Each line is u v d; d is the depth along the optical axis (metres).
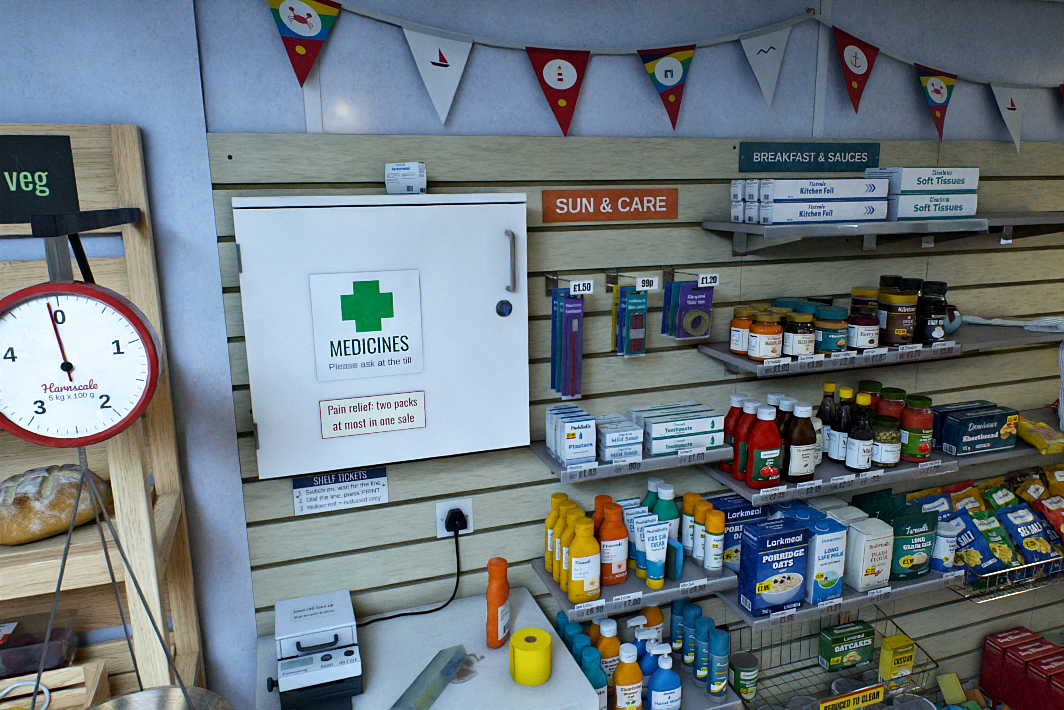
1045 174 2.123
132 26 1.336
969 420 1.879
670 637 1.916
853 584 1.848
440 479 1.700
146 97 1.365
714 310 1.851
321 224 1.345
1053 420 2.180
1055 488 2.333
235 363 1.506
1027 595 2.459
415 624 1.666
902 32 1.895
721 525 1.697
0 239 1.334
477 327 1.479
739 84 1.774
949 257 2.066
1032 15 2.021
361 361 1.413
